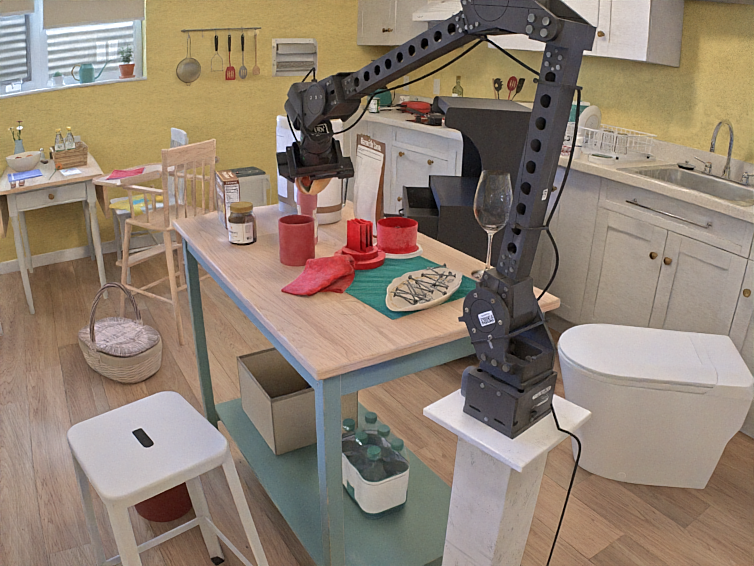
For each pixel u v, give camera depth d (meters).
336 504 1.039
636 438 1.769
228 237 1.463
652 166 2.533
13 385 2.279
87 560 1.463
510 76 3.547
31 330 2.773
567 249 2.737
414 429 2.184
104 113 3.558
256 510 1.747
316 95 0.921
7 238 3.450
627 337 1.880
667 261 2.224
